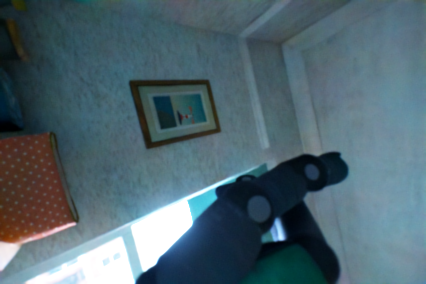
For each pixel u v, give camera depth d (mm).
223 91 774
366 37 831
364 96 882
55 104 446
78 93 475
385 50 791
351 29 866
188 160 643
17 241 307
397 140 824
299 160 105
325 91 1013
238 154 787
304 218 100
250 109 863
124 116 535
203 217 86
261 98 920
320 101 1044
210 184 687
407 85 762
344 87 939
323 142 1081
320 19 893
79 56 485
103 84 511
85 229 455
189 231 82
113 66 531
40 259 404
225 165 739
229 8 659
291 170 103
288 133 1031
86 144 474
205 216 86
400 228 883
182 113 633
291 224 98
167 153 600
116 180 506
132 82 537
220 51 787
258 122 871
